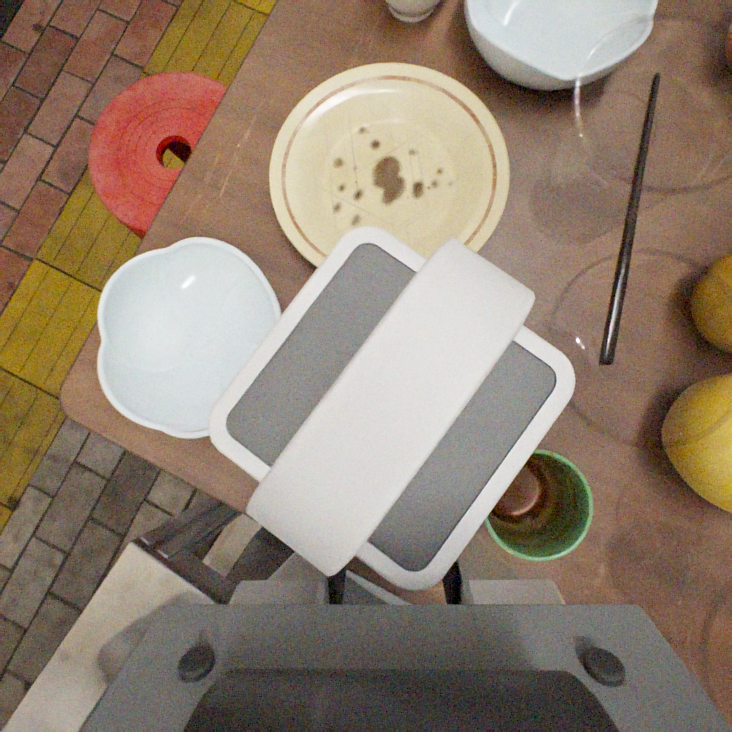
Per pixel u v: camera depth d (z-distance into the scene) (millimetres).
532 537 280
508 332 79
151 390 311
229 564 900
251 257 336
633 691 69
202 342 322
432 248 319
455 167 332
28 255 1141
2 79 1191
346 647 79
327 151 336
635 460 311
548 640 79
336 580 122
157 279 315
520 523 297
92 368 333
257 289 310
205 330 323
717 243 324
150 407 302
